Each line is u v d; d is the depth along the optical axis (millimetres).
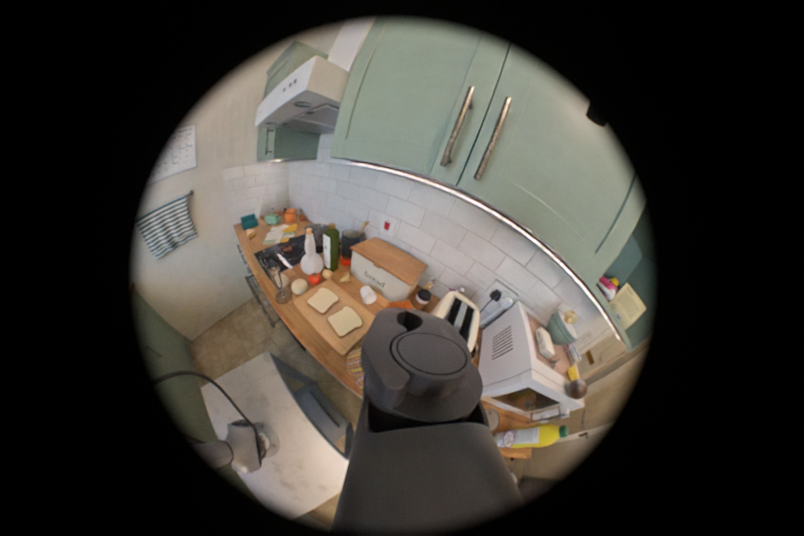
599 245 99
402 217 637
